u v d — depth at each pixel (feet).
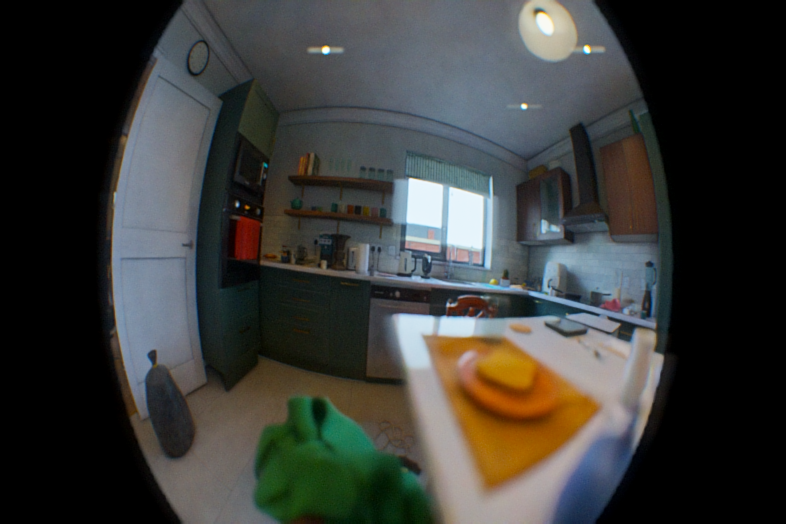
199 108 2.077
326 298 5.597
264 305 5.439
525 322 1.973
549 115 4.170
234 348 3.776
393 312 5.707
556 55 0.854
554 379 0.654
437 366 1.044
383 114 7.209
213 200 3.158
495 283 7.061
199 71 1.656
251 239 4.292
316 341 5.630
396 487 0.771
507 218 7.981
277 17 2.391
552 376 0.687
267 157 4.940
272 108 4.498
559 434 0.355
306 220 7.306
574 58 1.477
